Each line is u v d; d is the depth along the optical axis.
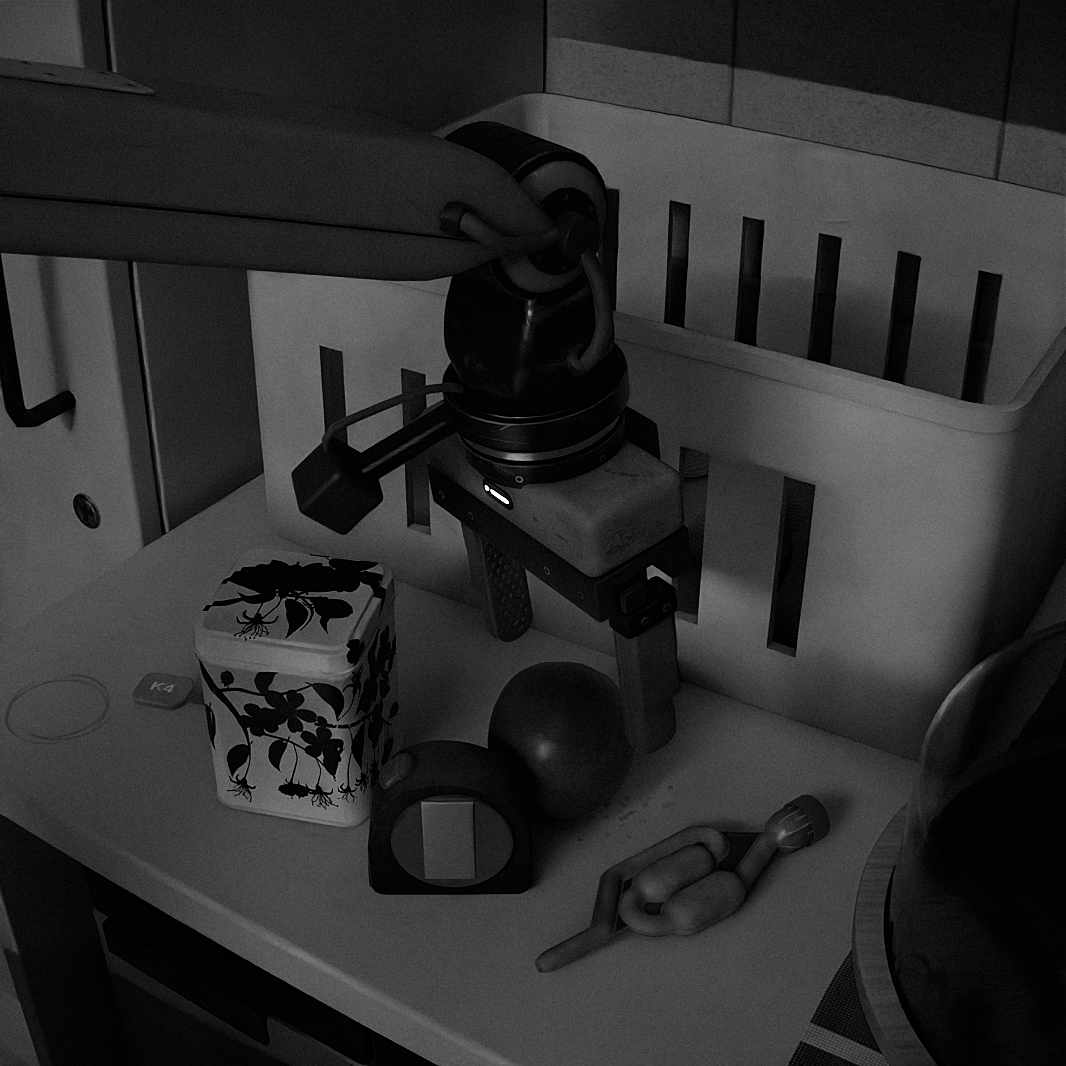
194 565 0.918
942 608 0.721
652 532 0.580
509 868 0.681
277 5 0.904
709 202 1.042
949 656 0.734
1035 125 0.984
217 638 0.683
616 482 0.575
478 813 0.659
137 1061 0.984
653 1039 0.620
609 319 0.539
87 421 0.928
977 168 1.021
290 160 0.439
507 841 0.668
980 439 0.673
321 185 0.449
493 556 0.681
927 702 0.751
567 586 0.592
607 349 0.569
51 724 0.788
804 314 1.044
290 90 0.939
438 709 0.805
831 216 1.000
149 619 0.870
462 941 0.666
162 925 0.846
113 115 0.397
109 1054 1.022
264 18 0.898
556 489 0.575
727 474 0.750
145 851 0.709
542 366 0.551
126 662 0.835
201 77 0.870
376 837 0.670
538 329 0.543
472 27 1.077
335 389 0.974
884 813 0.738
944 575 0.712
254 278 0.857
